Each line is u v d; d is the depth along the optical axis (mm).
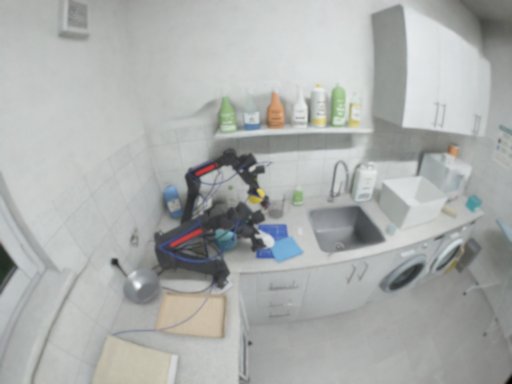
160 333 612
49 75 384
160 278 874
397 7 528
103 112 749
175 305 737
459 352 483
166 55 940
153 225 1226
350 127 1028
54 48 364
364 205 1249
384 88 909
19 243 324
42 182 415
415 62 638
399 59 699
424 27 517
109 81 763
